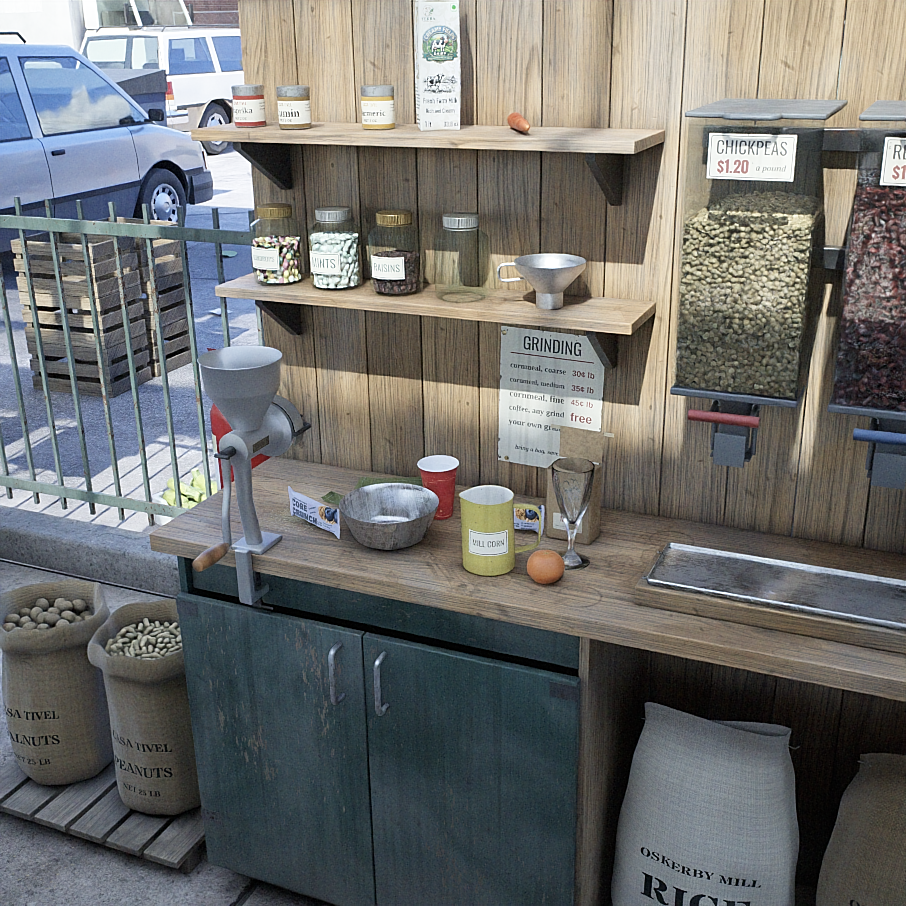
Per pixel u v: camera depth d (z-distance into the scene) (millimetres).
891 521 2001
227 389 1903
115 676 2434
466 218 2006
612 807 2225
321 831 2267
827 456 2008
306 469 2431
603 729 2061
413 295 2109
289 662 2143
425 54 1922
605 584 1917
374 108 1982
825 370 1958
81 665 2625
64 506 3937
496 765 2025
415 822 2154
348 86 2135
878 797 1920
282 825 2307
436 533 2118
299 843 2305
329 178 2218
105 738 2740
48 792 2706
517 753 1997
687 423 2093
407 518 2148
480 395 2247
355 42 2099
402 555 2034
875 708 2136
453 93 1950
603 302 2034
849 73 1784
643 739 2074
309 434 2451
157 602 2657
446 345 2240
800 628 1745
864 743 2170
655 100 1917
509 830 2065
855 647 1715
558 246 2076
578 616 1817
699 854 2017
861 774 1958
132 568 3792
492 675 1960
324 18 2108
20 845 2626
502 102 2025
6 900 2461
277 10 2141
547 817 2019
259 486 2346
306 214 2272
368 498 2144
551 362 2159
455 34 1915
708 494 2125
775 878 2002
